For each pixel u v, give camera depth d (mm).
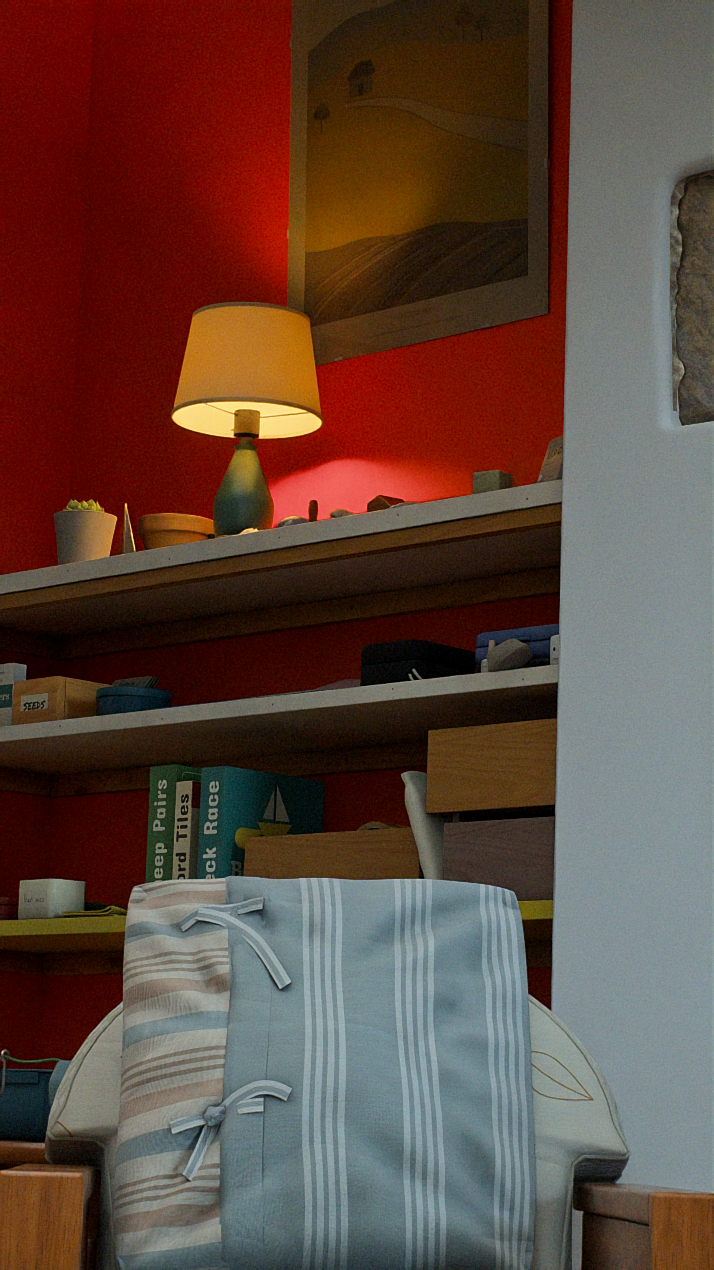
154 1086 2509
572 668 3201
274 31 4251
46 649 4343
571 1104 2666
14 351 4378
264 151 4227
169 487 4266
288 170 4183
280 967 2533
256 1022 2501
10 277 4387
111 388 4397
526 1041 2581
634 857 3098
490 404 3825
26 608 3994
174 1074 2499
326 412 4048
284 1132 2451
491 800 3321
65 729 3861
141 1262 2462
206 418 3989
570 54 3816
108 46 4530
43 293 4433
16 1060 2905
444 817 3421
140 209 4412
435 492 3873
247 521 3841
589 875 3139
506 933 2632
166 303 4334
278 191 4191
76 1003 4241
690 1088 2999
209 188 4303
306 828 3771
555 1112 2658
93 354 4441
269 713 3585
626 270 3232
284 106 4210
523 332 3801
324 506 4023
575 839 3161
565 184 3788
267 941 2565
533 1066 2677
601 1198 2533
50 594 3934
